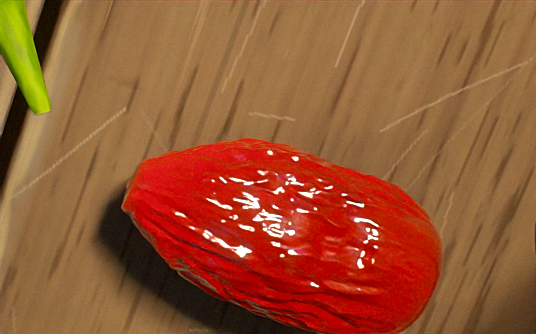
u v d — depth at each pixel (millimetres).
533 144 190
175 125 182
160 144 182
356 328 176
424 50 183
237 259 169
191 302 191
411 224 175
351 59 182
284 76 182
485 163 190
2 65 175
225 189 168
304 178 171
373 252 172
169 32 177
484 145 189
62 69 177
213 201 168
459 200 192
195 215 168
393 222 174
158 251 172
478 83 186
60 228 184
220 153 172
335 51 182
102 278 188
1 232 184
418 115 186
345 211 172
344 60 182
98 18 175
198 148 173
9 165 184
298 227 169
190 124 182
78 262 186
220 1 177
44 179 181
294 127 184
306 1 179
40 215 183
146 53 178
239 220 168
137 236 186
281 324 194
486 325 199
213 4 177
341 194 172
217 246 168
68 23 176
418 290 175
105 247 186
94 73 178
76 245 185
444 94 186
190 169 170
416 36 183
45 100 148
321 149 186
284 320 177
